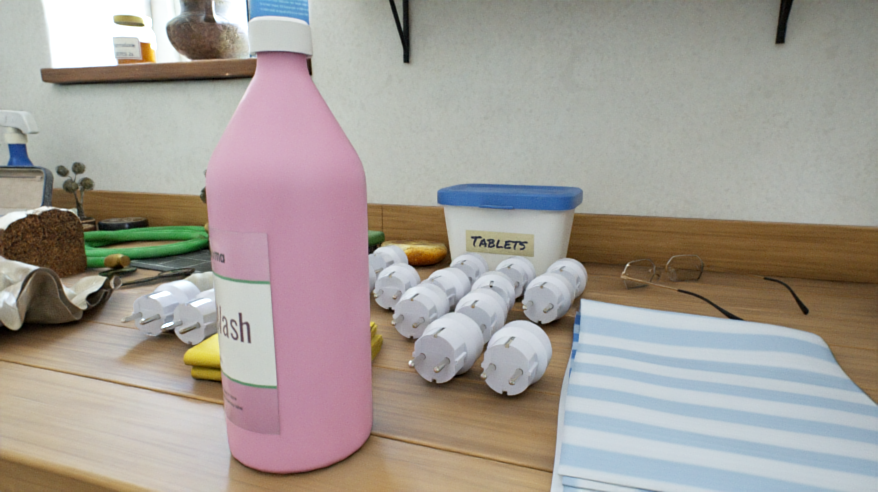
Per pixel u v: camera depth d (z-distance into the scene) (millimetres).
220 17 1030
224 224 265
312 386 280
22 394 381
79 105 1088
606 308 487
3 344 473
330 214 269
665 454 296
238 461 302
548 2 753
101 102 1067
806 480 275
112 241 906
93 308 571
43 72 1070
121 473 292
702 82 708
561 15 751
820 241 681
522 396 378
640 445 304
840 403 360
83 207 1113
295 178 257
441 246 760
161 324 474
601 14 733
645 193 758
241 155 258
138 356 447
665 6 706
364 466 297
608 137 760
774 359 418
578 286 563
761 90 688
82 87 1078
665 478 275
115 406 364
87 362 435
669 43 713
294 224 260
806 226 683
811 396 368
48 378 406
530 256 640
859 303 594
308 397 280
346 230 278
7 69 1136
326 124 276
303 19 1042
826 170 681
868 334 500
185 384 396
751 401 360
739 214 723
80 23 1145
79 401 371
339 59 877
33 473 305
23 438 326
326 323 277
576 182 787
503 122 806
